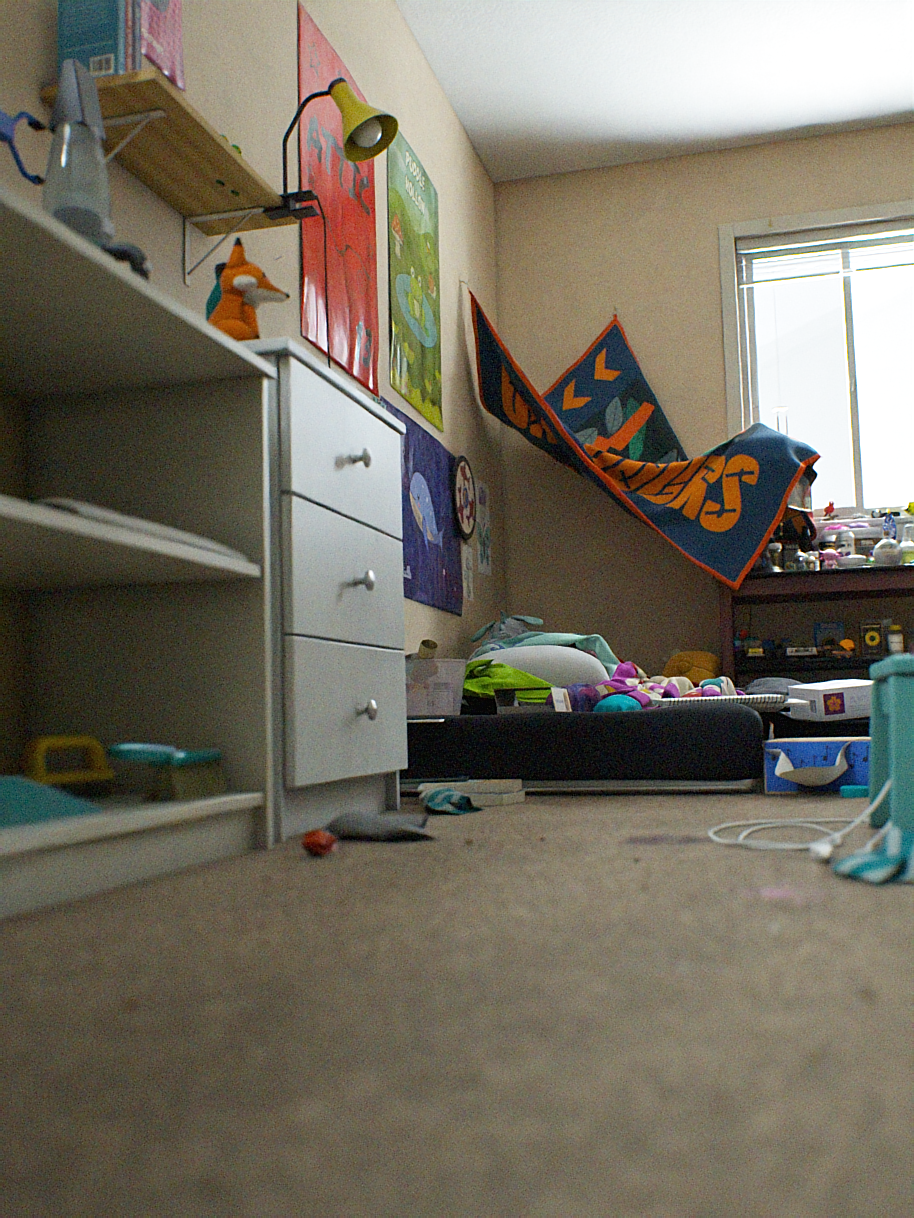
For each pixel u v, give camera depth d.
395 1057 0.597
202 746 1.597
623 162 4.896
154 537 1.323
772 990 0.716
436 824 1.848
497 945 0.877
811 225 4.671
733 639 4.517
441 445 3.972
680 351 4.781
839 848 1.405
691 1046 0.603
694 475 4.324
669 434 4.689
